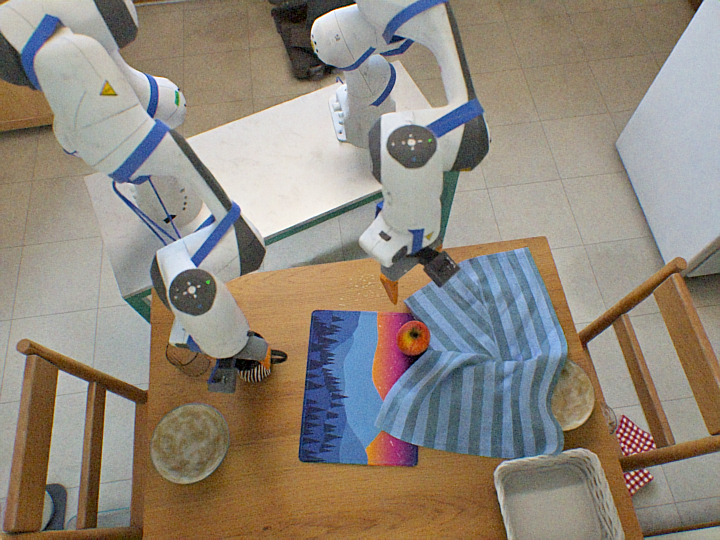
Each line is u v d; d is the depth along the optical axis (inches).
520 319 47.99
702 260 74.74
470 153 32.33
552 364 43.83
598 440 43.60
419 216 31.70
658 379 74.96
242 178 57.70
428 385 44.38
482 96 96.90
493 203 87.35
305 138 59.89
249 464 43.08
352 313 48.36
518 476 42.32
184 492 42.26
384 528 41.04
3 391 75.17
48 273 82.81
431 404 44.89
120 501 69.02
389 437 43.78
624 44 101.91
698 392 41.89
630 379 75.00
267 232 54.87
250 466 43.02
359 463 42.96
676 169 75.04
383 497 41.95
